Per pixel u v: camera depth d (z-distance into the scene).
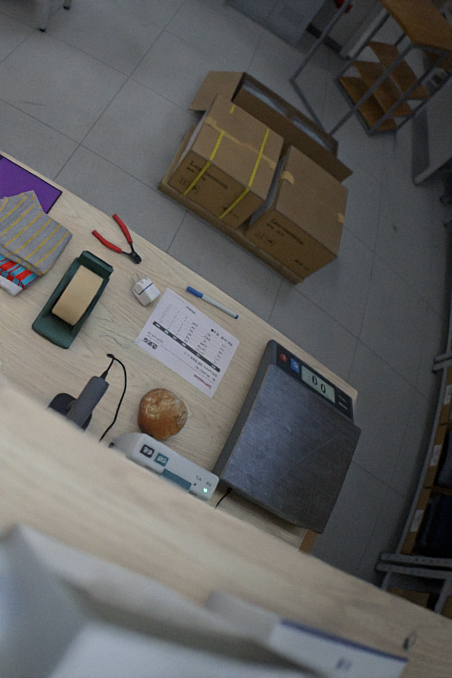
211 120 1.857
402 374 1.859
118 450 0.756
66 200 1.024
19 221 0.970
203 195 1.952
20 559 0.211
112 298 0.946
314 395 0.801
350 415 0.815
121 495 0.293
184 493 0.295
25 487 0.292
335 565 1.467
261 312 1.935
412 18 1.617
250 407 0.820
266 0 2.603
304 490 0.722
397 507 1.570
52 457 0.301
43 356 0.891
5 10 2.540
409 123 2.678
